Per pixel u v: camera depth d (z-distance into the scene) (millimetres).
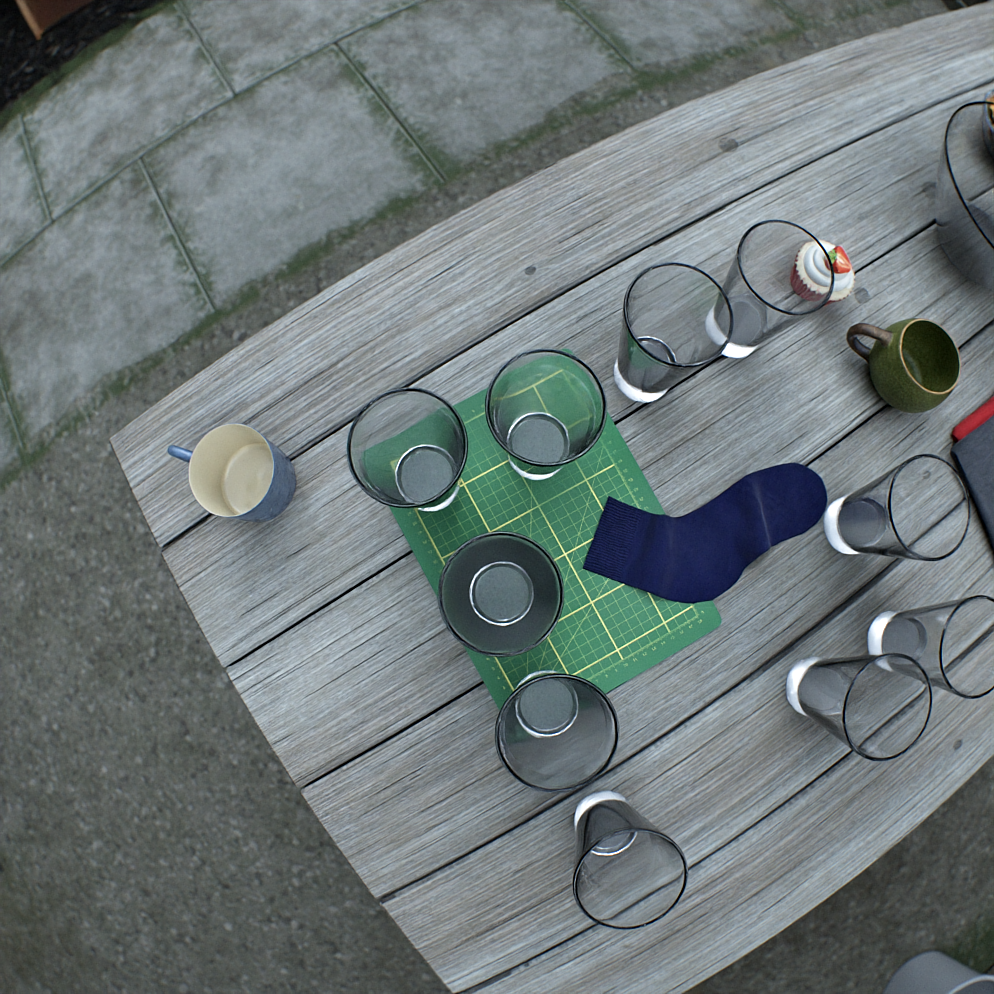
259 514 619
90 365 1506
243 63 1607
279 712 646
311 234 1533
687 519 660
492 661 647
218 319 1510
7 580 1446
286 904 1352
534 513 662
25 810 1376
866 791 626
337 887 1358
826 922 1325
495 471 667
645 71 1581
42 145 1598
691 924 613
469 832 630
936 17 749
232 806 1381
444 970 611
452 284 694
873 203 704
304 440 677
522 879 623
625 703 643
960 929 1303
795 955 1316
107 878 1356
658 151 712
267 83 1595
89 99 1613
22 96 1629
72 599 1439
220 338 1506
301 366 686
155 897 1352
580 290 692
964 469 648
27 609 1437
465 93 1579
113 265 1537
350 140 1564
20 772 1388
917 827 1347
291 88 1590
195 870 1362
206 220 1545
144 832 1372
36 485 1473
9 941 1325
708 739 637
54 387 1501
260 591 660
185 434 680
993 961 1282
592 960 610
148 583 1442
